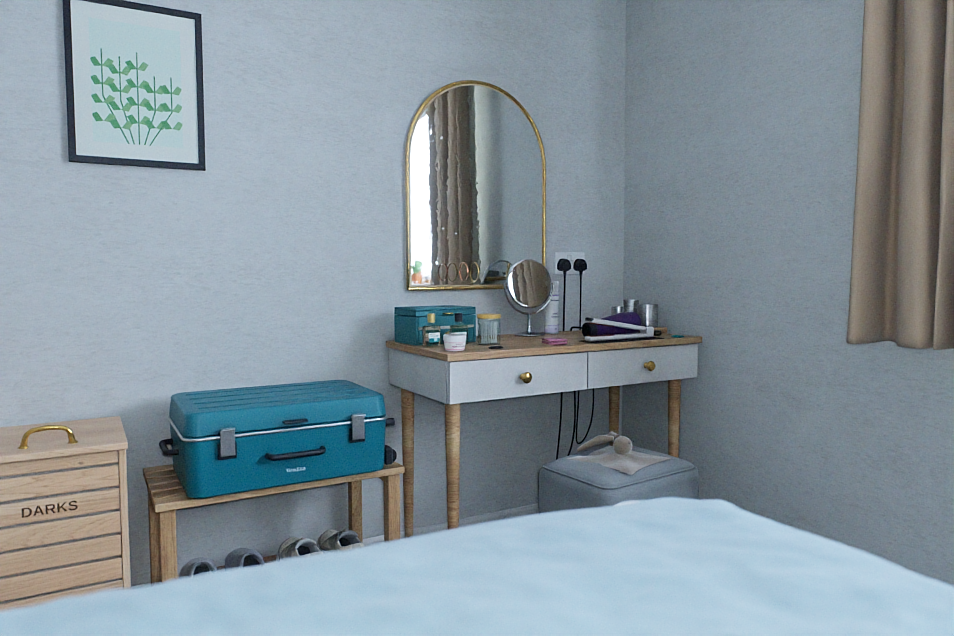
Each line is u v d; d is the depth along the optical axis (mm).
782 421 2194
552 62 2584
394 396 2332
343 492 2259
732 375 2356
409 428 2253
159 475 1853
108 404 1903
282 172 2107
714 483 2440
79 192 1843
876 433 1934
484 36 2433
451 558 737
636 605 632
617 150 2763
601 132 2717
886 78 1737
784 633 580
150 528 1903
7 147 1759
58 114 1810
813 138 2069
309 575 680
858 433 1979
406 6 2281
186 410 1664
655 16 2611
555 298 2508
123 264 1904
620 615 618
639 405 2756
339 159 2194
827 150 2032
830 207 2030
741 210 2302
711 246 2416
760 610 622
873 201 1765
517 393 2024
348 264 2227
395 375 2235
